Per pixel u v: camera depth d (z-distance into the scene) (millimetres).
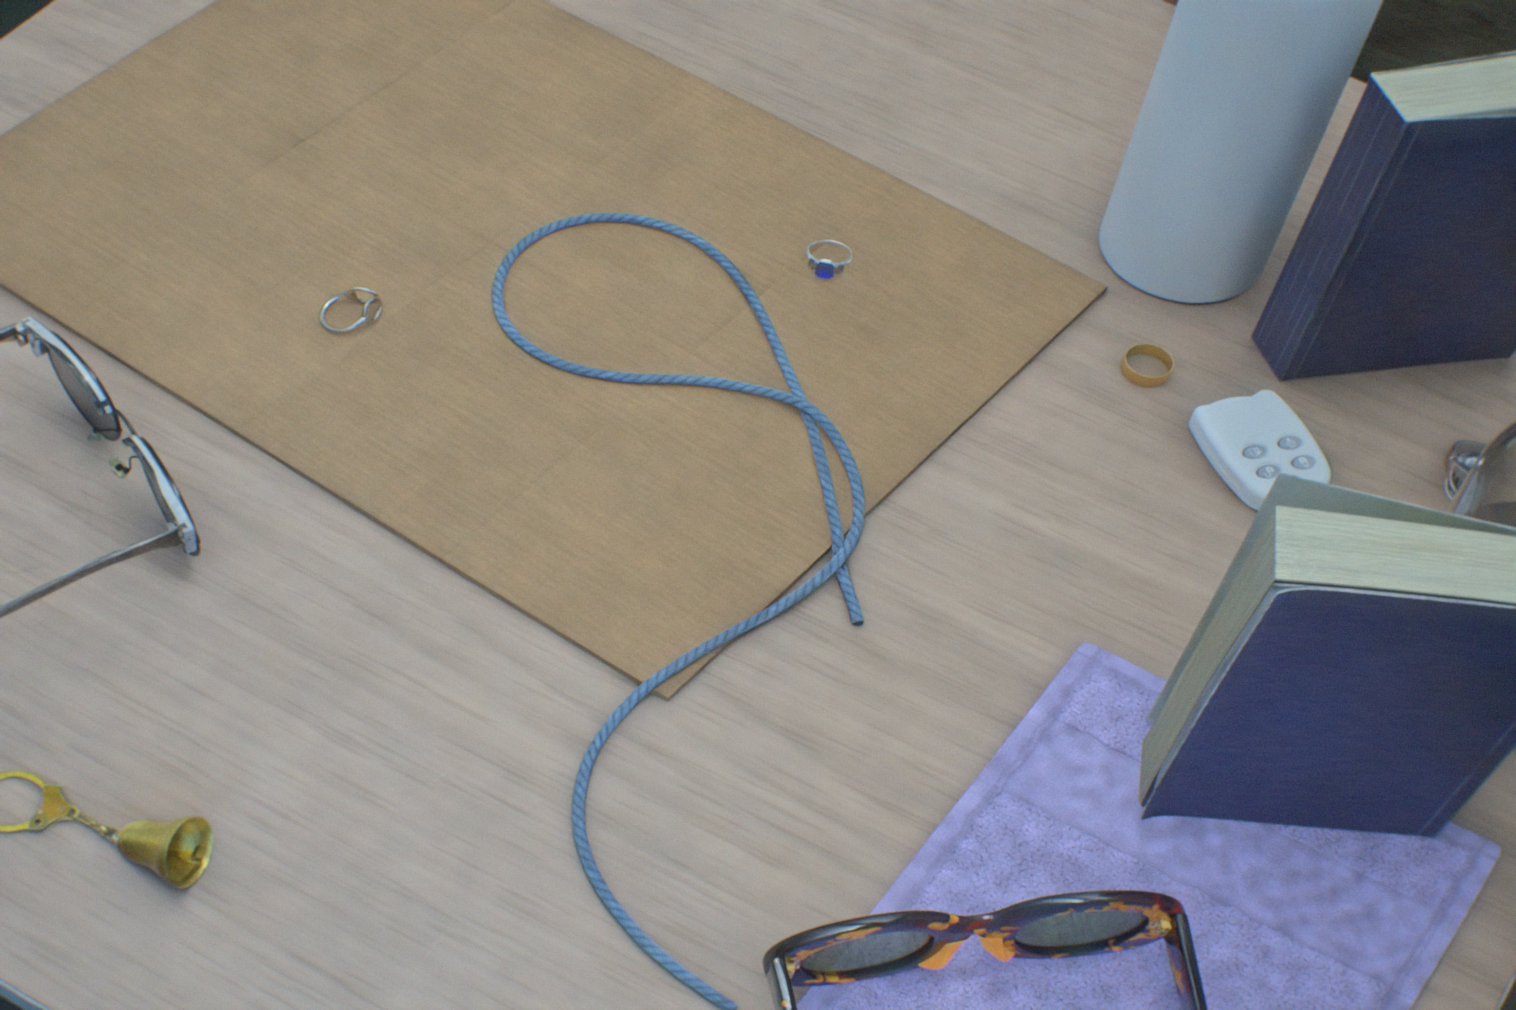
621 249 978
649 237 984
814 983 769
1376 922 806
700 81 1047
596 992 774
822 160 1021
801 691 854
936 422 933
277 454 898
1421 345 962
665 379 931
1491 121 827
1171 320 983
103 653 841
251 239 967
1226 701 749
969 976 783
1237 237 949
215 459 899
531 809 815
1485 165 851
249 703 833
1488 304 942
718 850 811
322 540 880
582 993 773
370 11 1061
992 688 861
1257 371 969
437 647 854
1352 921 806
